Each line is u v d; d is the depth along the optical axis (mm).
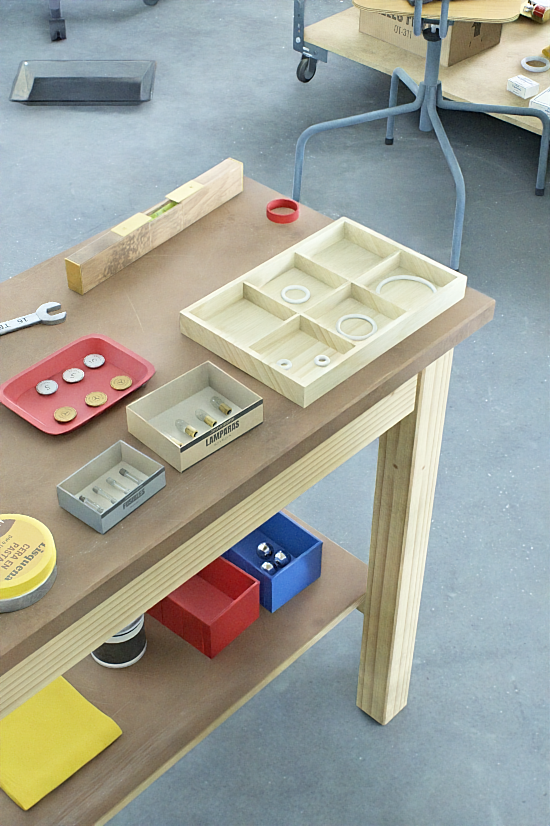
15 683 1127
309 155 3300
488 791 1825
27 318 1376
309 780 1837
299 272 1452
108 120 3445
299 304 1402
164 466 1200
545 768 1856
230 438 1221
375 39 3519
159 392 1241
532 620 2076
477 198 3135
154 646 1692
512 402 2515
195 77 3659
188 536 1159
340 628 2060
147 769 1543
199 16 4004
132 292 1426
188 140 3360
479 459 2383
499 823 1785
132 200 3115
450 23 2678
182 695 1629
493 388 2549
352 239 1500
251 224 1541
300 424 1250
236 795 1817
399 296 1415
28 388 1285
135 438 1231
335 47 3476
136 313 1394
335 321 1377
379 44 3493
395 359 1333
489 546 2206
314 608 1746
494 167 3258
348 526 2242
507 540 2218
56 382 1296
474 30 3384
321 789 1826
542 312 2757
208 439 1195
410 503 1584
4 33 3890
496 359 2624
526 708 1939
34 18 3982
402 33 3439
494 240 2984
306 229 1533
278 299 1371
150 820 1785
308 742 1888
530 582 2141
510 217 3066
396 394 1427
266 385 1297
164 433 1236
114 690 1635
